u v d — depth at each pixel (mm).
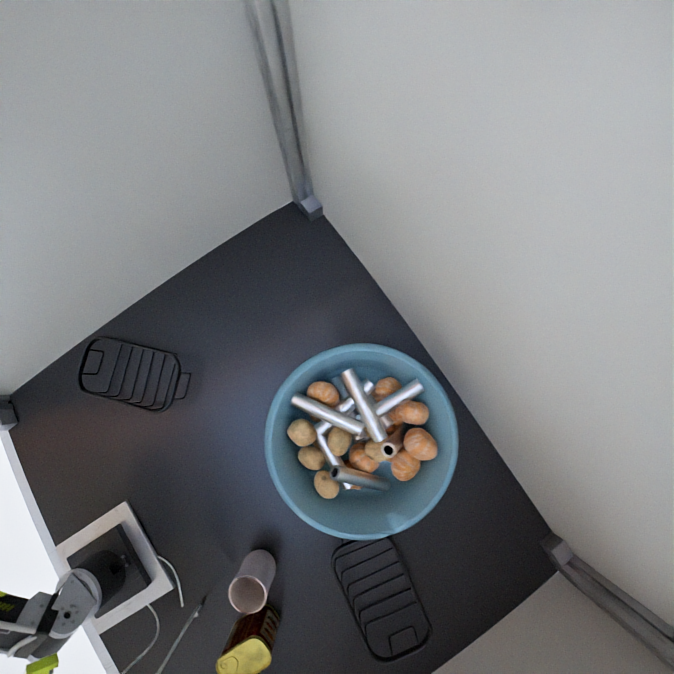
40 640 320
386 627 474
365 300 598
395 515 417
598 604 386
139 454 542
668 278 132
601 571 398
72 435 550
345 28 223
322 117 363
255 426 552
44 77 224
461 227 266
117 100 278
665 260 129
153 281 587
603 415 230
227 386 568
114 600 464
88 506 521
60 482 531
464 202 241
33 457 541
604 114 117
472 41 147
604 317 180
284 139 435
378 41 204
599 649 344
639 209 127
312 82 326
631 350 174
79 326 547
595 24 99
